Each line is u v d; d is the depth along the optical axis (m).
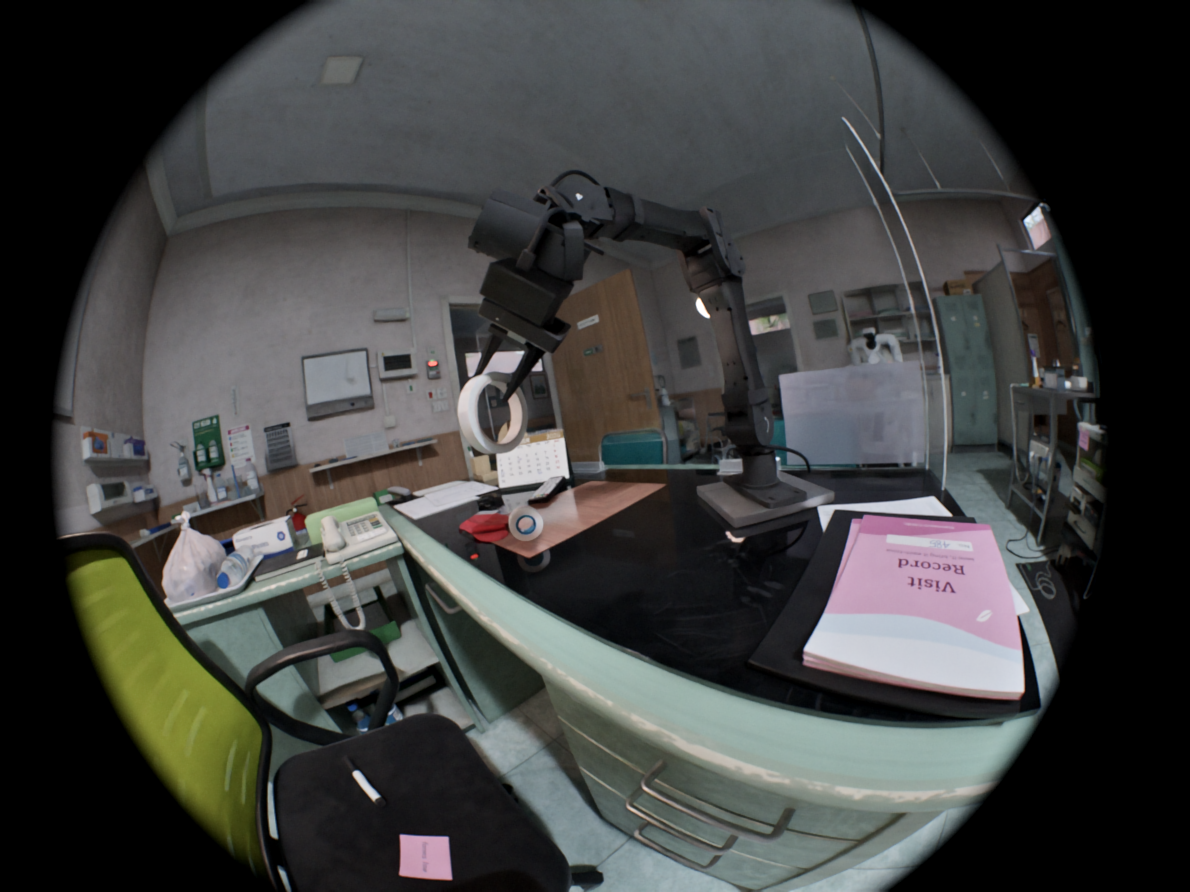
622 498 0.661
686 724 0.148
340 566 0.547
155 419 0.727
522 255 0.236
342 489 1.832
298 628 0.591
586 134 1.466
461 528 0.633
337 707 0.549
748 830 0.095
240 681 0.308
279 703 0.367
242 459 1.304
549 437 0.956
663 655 0.211
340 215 1.616
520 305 0.249
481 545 0.524
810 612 0.194
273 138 0.510
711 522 0.447
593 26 0.523
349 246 1.735
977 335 1.279
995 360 1.152
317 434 1.715
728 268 0.377
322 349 1.708
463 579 0.417
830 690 0.120
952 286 1.400
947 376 1.709
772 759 0.100
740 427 0.450
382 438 2.034
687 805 0.139
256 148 0.480
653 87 1.004
